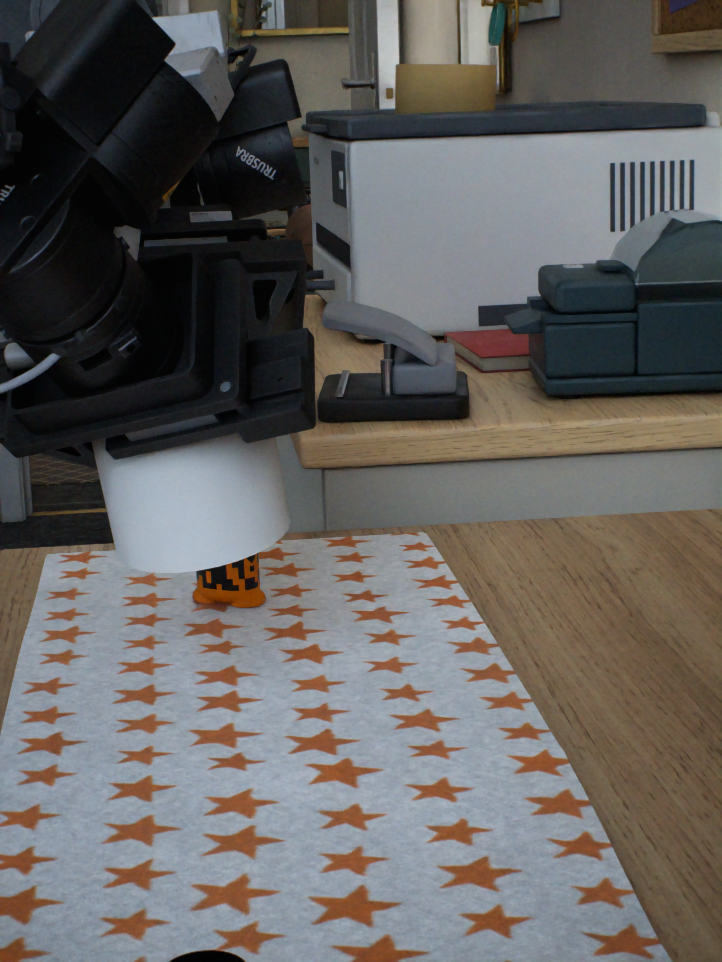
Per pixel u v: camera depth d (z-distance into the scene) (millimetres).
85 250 668
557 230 1587
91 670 908
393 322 1277
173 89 674
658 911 635
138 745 802
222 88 765
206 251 858
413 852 682
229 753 788
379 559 1098
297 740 802
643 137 1579
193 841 698
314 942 614
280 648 931
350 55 4213
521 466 1223
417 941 612
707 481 1238
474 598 1021
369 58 3675
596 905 634
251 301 856
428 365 1231
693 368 1285
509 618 982
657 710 833
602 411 1243
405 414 1231
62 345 689
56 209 656
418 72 1648
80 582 1070
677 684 868
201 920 632
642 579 1048
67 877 670
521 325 1301
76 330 687
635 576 1055
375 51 3442
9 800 744
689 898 644
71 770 775
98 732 820
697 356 1283
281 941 615
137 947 613
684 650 918
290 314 875
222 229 871
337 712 836
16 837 707
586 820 706
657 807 724
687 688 862
